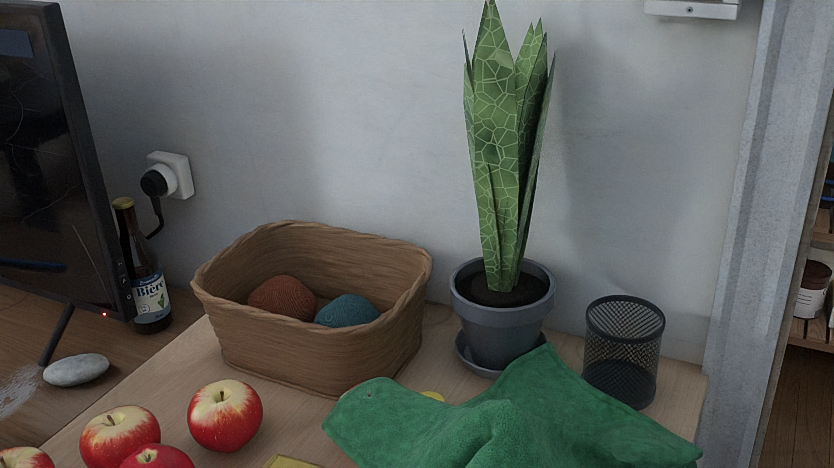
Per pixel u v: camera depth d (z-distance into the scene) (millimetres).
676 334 884
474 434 625
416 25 855
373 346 820
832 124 803
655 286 868
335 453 785
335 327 870
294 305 924
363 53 902
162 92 1076
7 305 1202
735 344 844
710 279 834
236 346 887
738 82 731
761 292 805
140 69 1075
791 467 1710
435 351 928
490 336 846
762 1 690
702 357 882
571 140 834
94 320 1157
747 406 869
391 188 972
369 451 716
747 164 744
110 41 1077
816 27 672
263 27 949
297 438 806
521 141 753
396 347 862
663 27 739
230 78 1009
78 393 1008
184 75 1043
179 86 1057
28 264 1097
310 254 1016
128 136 1149
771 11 675
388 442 716
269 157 1041
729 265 798
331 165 999
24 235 1068
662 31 741
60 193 987
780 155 734
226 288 952
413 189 958
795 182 736
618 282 887
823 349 1904
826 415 1849
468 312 833
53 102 912
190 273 1228
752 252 789
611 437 756
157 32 1030
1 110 965
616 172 828
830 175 1917
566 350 919
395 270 961
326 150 992
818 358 2039
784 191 747
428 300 1026
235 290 965
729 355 853
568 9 772
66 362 1013
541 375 862
